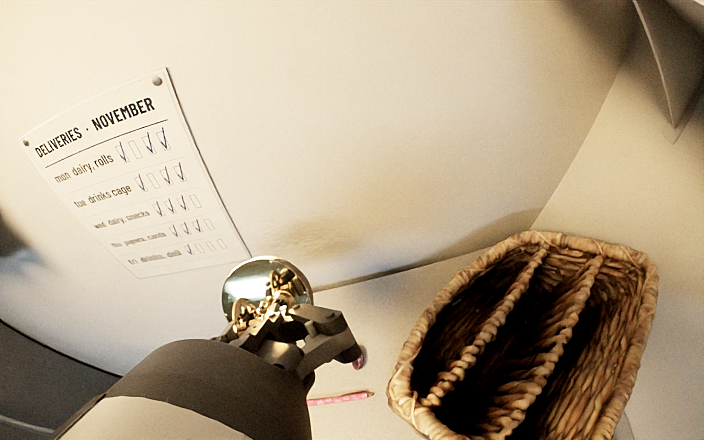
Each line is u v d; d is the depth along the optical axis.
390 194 0.391
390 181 0.371
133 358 0.669
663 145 0.260
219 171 0.282
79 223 0.254
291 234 0.399
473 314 0.471
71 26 0.109
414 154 0.344
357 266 0.523
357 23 0.205
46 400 0.376
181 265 0.379
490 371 0.401
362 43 0.221
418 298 0.510
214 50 0.187
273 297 0.254
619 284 0.317
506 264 0.481
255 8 0.172
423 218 0.459
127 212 0.272
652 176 0.291
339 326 0.126
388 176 0.362
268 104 0.242
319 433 0.360
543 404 0.293
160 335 0.564
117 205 0.259
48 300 0.336
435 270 0.546
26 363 0.358
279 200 0.342
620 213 0.367
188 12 0.154
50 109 0.146
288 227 0.386
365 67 0.241
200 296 0.466
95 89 0.161
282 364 0.100
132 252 0.324
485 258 0.423
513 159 0.403
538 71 0.282
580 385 0.251
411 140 0.325
